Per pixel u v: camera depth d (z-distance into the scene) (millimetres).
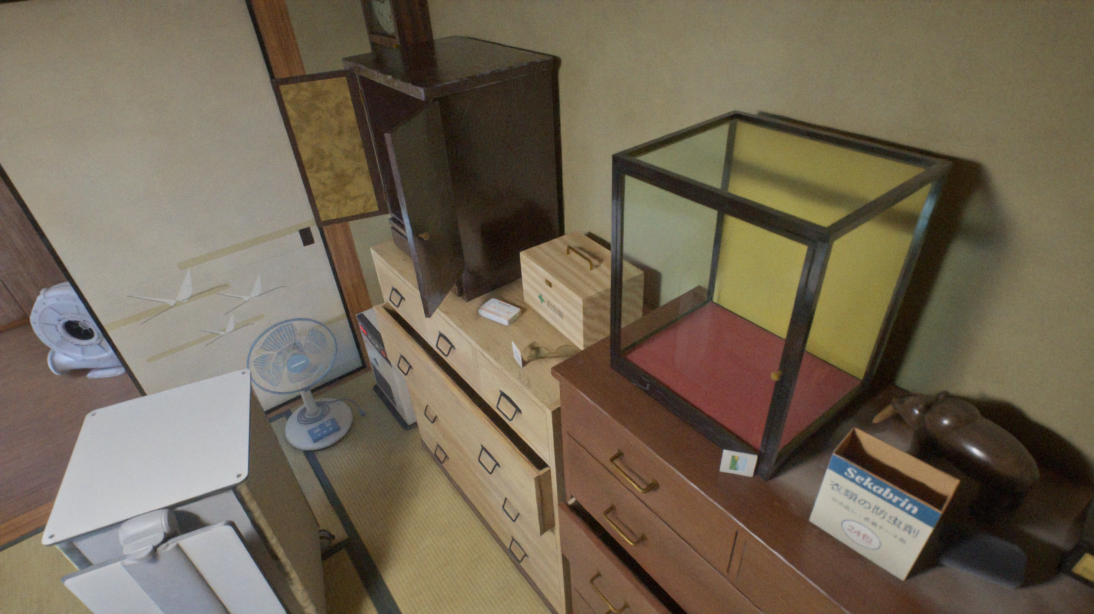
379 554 2151
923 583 775
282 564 1588
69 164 1933
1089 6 688
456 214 1493
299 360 2347
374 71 1472
